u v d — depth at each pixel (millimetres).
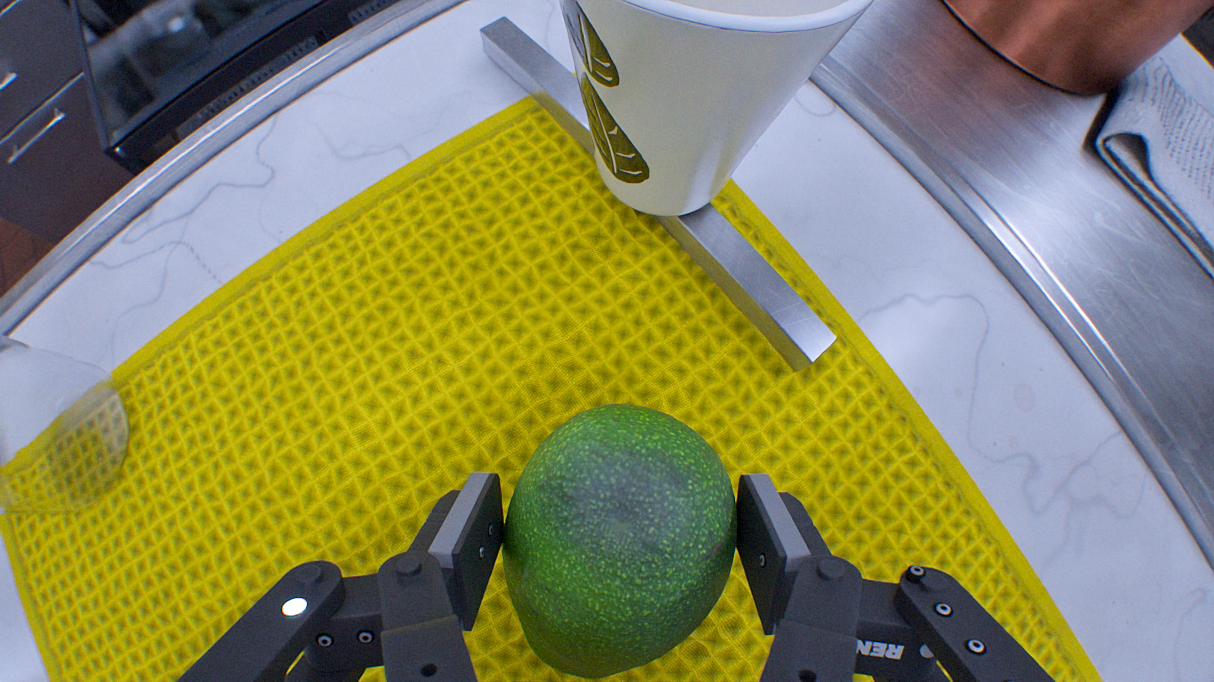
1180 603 164
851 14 90
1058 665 157
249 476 179
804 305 186
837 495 182
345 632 81
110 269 210
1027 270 203
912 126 225
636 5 88
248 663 62
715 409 191
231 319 199
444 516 114
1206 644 157
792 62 100
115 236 215
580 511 107
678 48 96
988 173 218
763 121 131
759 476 123
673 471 109
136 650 155
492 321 200
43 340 198
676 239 209
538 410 190
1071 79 227
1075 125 233
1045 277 201
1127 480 184
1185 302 200
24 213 863
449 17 256
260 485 179
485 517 116
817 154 231
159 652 156
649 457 110
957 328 206
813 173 228
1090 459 187
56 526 168
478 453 185
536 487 117
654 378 195
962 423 193
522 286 205
